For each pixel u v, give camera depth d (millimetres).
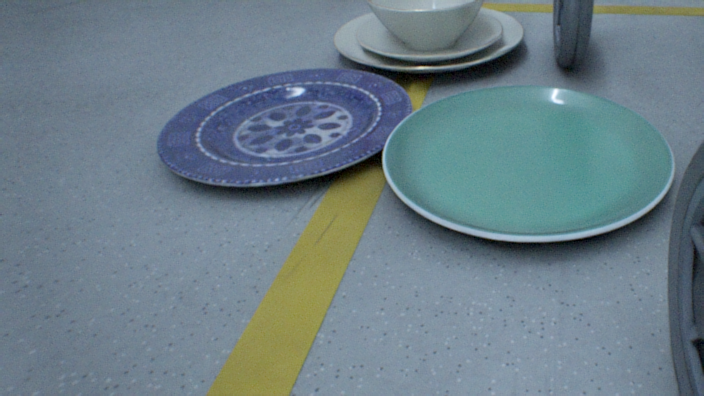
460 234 437
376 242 429
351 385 322
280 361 335
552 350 342
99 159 534
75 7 937
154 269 404
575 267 405
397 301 377
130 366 334
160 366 333
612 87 674
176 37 832
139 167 522
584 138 548
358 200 475
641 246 425
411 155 513
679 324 313
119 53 772
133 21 893
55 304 378
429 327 358
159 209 466
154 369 331
